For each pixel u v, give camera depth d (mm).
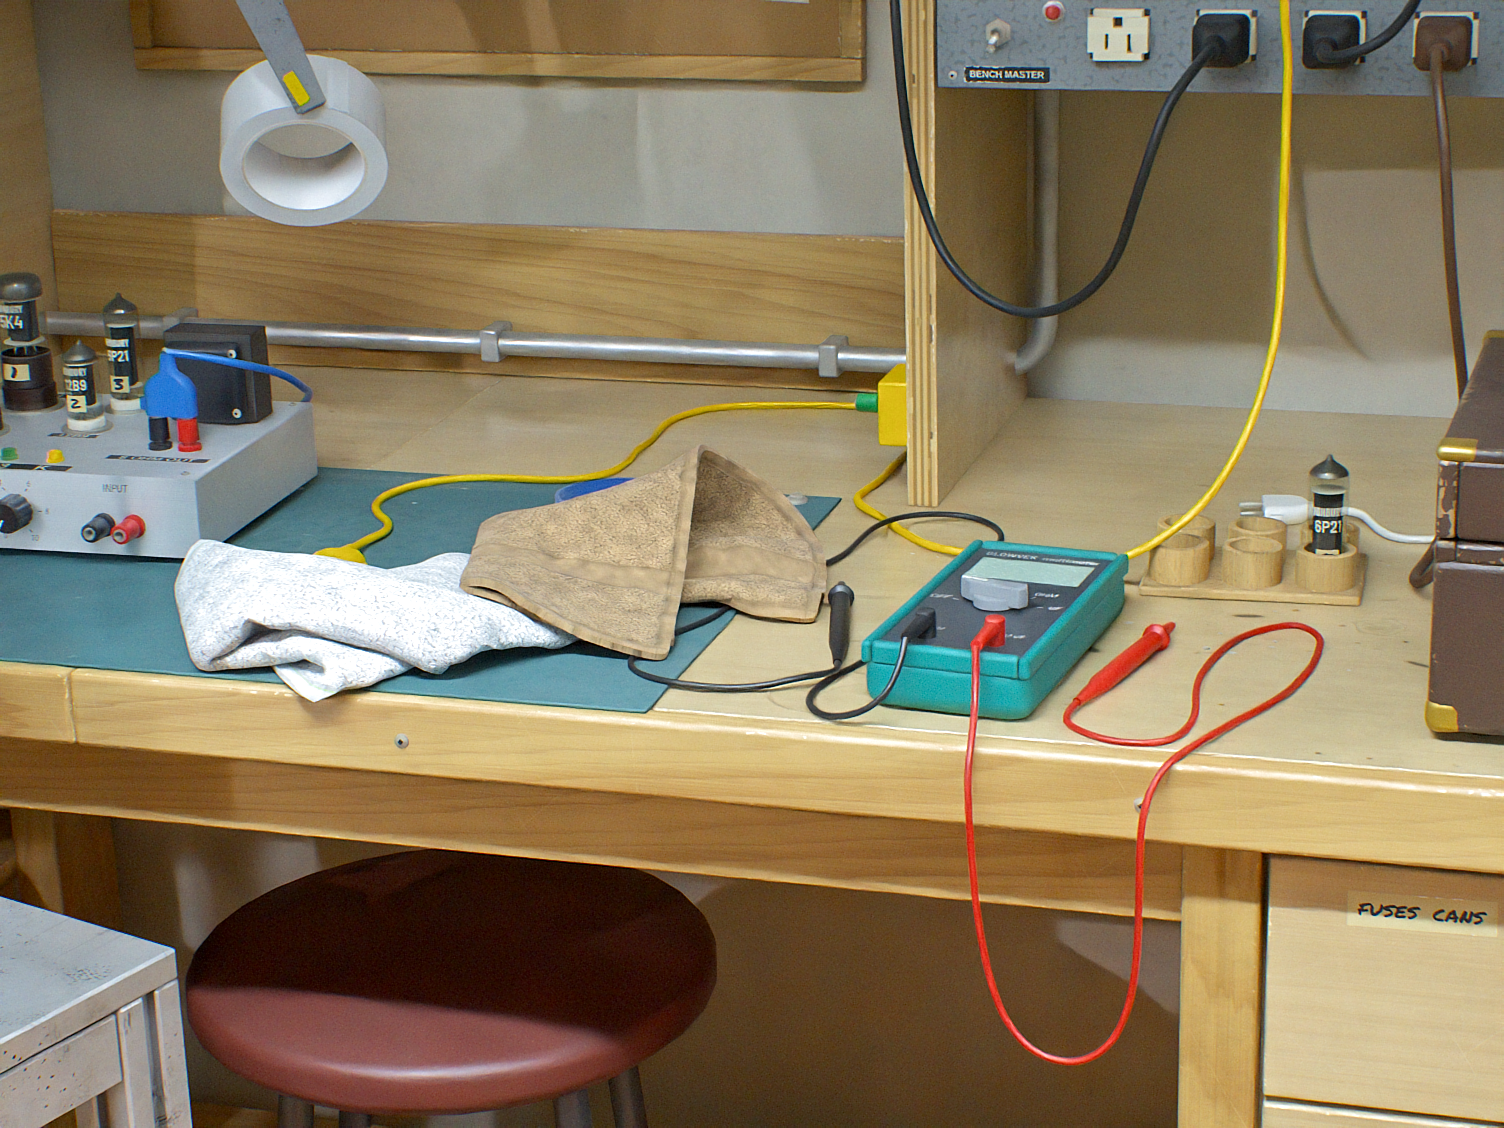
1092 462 1866
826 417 1988
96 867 2328
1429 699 1389
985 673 1428
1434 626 1376
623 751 1462
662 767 1459
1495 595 1361
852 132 2023
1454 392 1958
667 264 2059
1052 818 1406
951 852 1472
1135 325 2007
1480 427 1377
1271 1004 1435
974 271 1837
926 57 1697
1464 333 1944
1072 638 1485
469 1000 1731
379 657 1507
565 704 1473
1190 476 1830
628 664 1517
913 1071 2238
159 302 2185
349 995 1742
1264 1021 1461
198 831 2361
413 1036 1696
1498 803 1339
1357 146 1927
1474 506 1351
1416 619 1564
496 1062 1678
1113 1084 2192
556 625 1523
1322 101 1924
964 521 1754
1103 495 1797
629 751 1461
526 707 1476
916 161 1675
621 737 1460
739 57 2015
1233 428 1933
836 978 2232
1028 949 2177
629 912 1843
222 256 2158
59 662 1554
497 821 1543
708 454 1664
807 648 1548
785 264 2033
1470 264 1929
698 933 1829
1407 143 1917
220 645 1513
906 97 1665
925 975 2209
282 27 1812
